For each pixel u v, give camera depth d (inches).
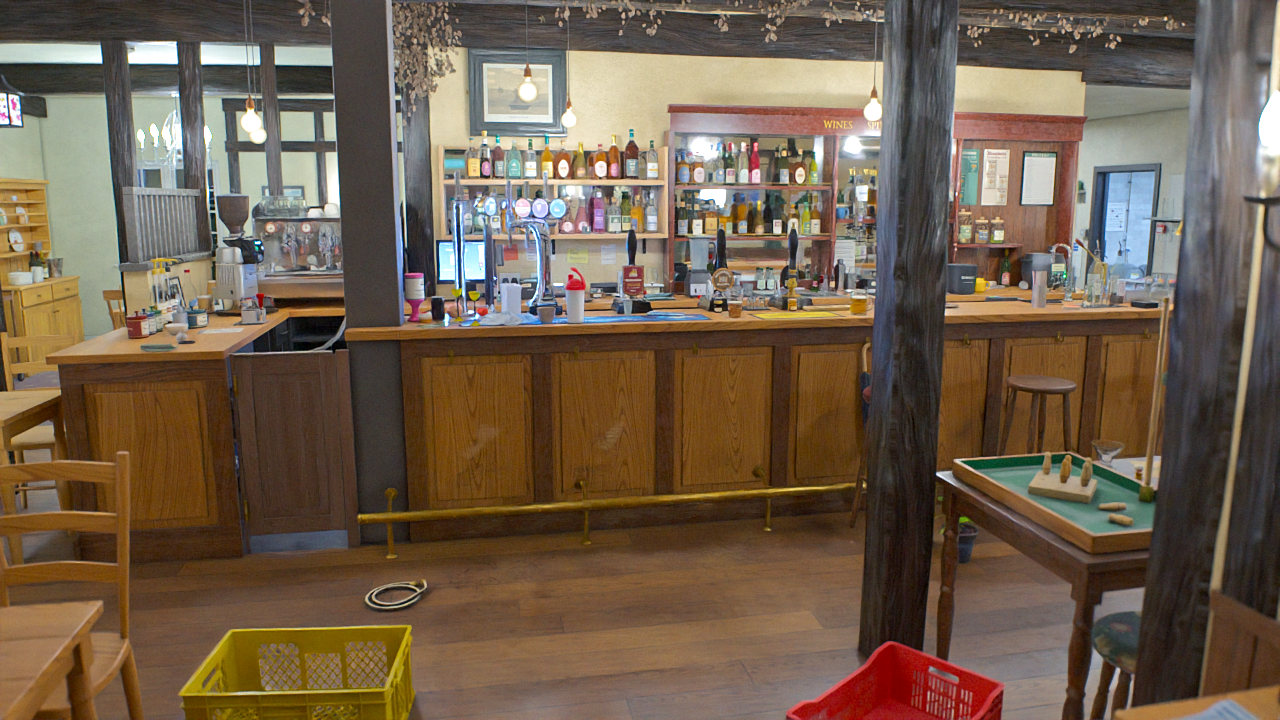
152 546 156.53
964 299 241.58
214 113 386.86
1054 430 191.14
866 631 124.66
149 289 180.46
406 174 229.47
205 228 223.07
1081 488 106.34
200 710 97.55
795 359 176.90
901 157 109.27
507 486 169.30
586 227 234.47
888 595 119.09
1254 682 61.34
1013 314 180.49
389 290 160.09
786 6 199.43
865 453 171.13
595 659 124.72
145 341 161.61
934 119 108.90
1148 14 218.32
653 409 172.89
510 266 239.39
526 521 171.04
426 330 157.98
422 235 233.01
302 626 133.88
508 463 168.56
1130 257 490.02
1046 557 97.90
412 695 114.35
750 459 178.18
